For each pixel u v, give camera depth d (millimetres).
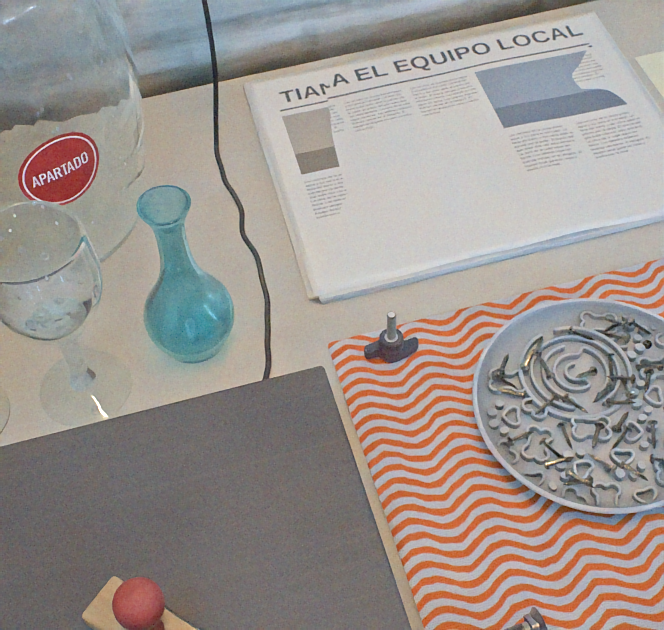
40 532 763
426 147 1052
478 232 983
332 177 1036
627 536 812
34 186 856
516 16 1264
